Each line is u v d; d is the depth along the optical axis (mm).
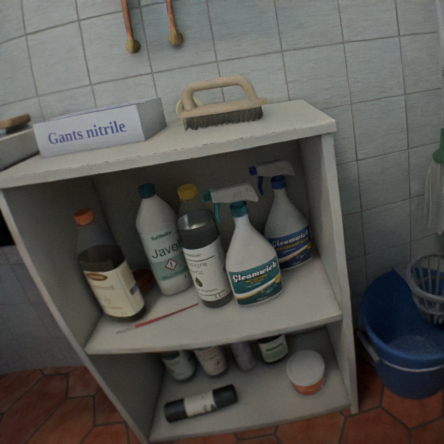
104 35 577
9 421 561
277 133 387
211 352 631
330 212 433
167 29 598
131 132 446
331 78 673
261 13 624
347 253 764
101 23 572
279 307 511
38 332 664
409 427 487
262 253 515
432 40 698
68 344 686
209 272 503
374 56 681
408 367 500
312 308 498
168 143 410
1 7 520
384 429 494
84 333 431
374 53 679
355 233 756
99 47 580
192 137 427
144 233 532
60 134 431
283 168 591
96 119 435
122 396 457
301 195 704
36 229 400
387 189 748
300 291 547
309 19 642
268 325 470
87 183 591
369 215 753
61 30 558
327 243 511
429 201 664
